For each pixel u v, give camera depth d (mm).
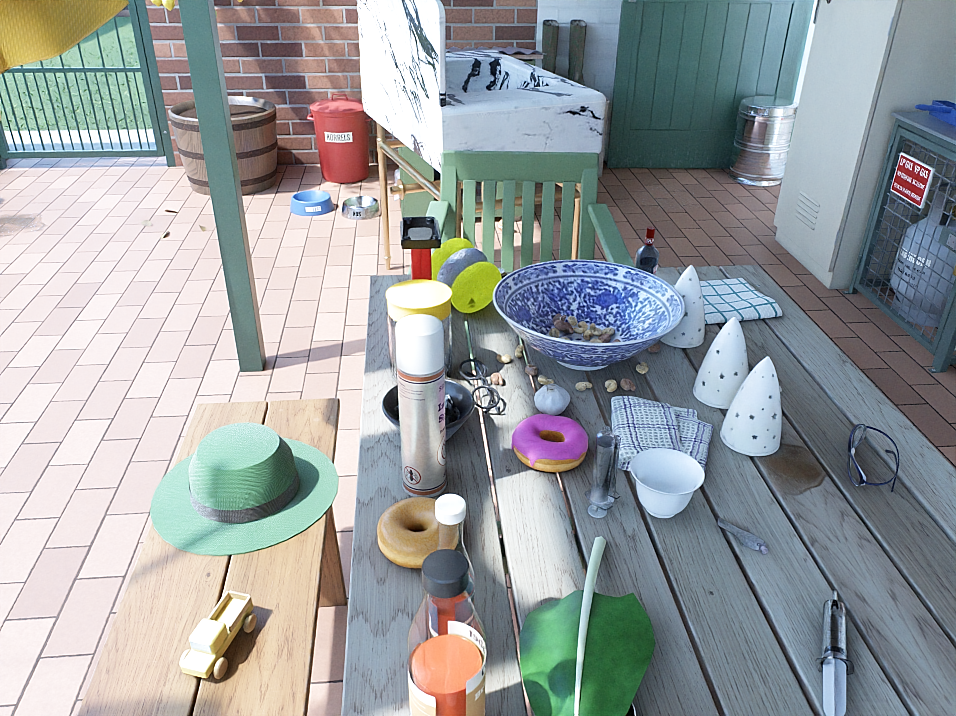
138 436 2336
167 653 1135
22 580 1847
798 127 3430
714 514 987
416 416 930
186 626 1177
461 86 2992
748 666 782
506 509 976
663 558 911
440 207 2126
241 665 1119
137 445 2298
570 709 713
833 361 1298
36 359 2706
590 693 721
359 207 3872
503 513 970
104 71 4305
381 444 1087
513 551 914
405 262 3454
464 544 923
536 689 744
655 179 4506
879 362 2767
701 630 820
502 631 815
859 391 1221
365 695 748
